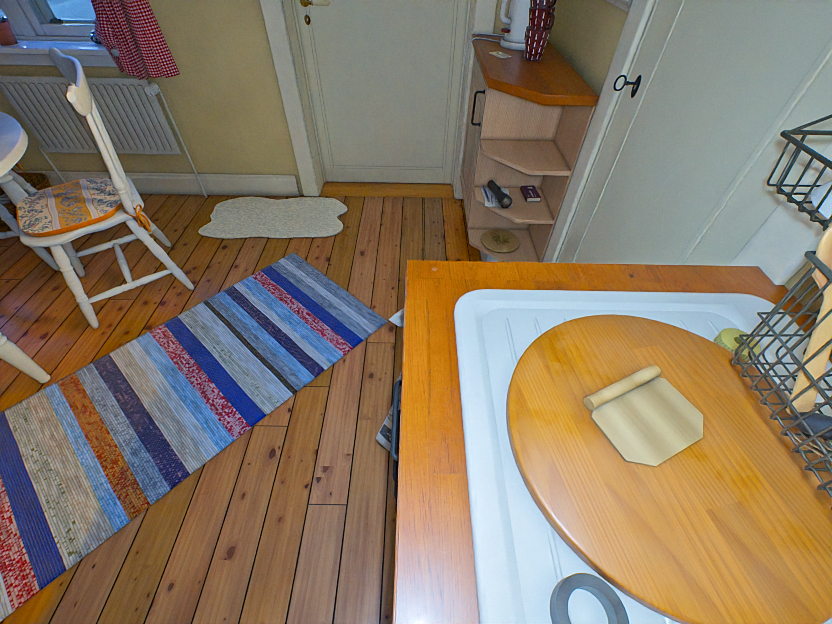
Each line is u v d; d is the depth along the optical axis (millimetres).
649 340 515
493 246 1855
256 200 2417
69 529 1157
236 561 1112
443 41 1985
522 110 1542
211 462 1305
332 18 1917
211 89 2021
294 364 1576
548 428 427
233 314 1759
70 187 1629
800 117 618
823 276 285
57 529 1156
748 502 377
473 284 620
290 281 1916
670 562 342
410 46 2003
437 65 2066
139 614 1027
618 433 420
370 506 1218
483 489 396
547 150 1564
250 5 1756
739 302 588
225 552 1127
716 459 406
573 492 381
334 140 2376
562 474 393
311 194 2457
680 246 891
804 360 309
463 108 2080
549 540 369
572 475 392
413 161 2472
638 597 326
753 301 589
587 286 620
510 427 429
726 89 766
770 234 641
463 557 362
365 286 1907
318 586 1074
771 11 672
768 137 668
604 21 1266
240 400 1460
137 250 2075
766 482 390
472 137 1869
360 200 2449
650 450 409
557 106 1529
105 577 1082
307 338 1670
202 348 1625
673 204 918
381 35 1968
